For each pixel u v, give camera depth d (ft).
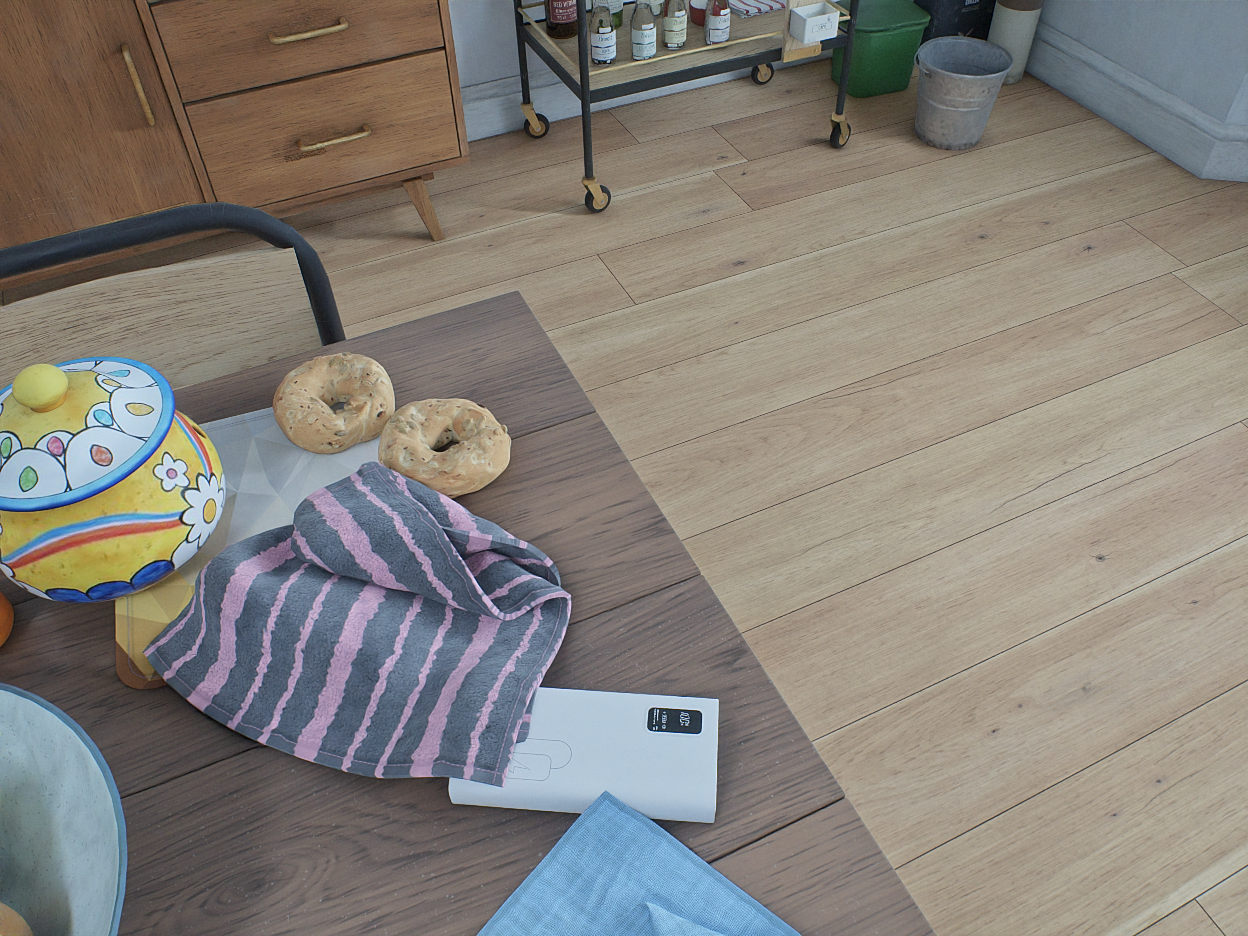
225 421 2.461
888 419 5.901
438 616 2.003
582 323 6.566
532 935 1.613
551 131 8.340
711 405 6.007
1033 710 4.567
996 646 4.809
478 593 1.973
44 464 1.826
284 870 1.696
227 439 2.417
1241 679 4.651
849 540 5.277
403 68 6.162
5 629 1.982
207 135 5.915
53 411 1.864
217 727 1.887
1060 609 4.949
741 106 8.593
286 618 1.907
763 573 5.137
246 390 2.546
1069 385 6.083
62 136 5.578
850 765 4.400
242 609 1.910
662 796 1.702
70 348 2.685
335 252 7.179
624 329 6.516
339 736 1.835
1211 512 5.365
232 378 2.579
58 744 1.610
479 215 7.476
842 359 6.279
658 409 5.990
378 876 1.688
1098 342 6.360
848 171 7.831
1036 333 6.429
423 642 1.944
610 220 7.398
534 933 1.615
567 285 6.854
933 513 5.395
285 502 2.273
